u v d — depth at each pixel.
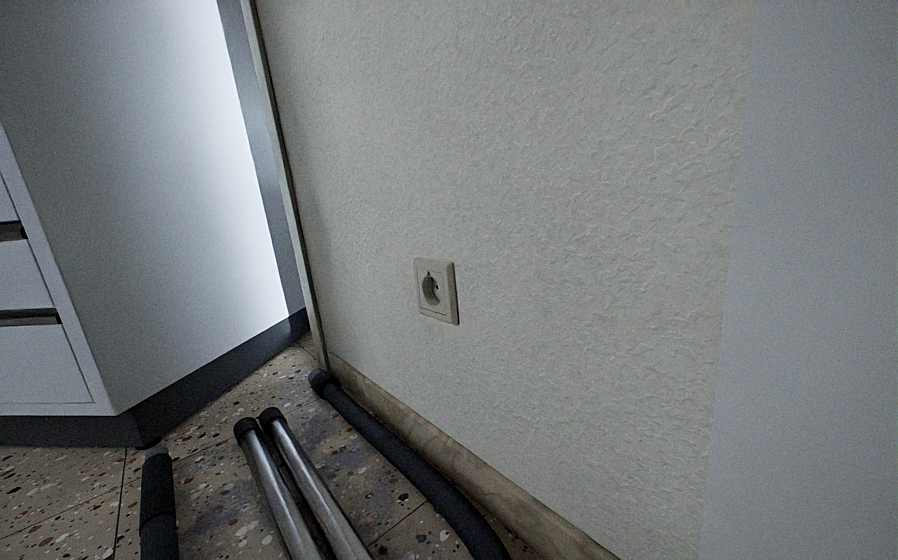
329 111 0.569
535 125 0.291
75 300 0.556
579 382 0.319
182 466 0.612
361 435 0.648
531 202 0.312
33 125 0.518
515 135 0.308
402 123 0.429
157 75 0.708
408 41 0.385
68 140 0.558
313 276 0.836
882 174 0.124
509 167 0.322
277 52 0.677
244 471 0.586
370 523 0.469
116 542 0.477
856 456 0.146
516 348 0.370
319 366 0.946
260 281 0.964
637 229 0.249
